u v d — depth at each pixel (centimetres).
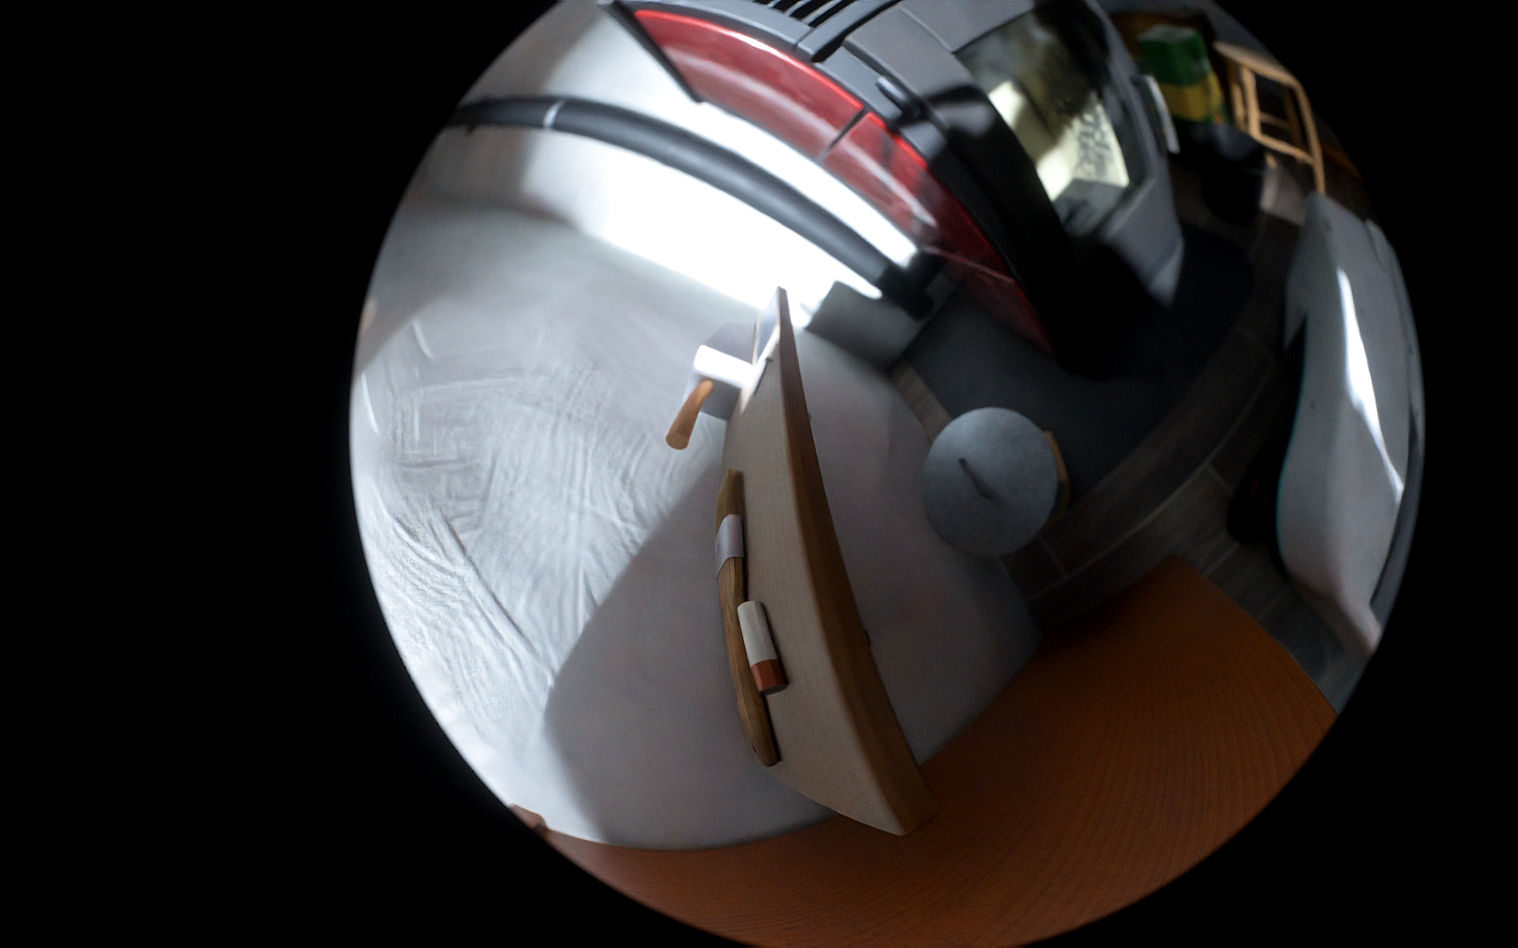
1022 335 62.3
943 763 13.8
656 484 23.1
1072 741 9.2
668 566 18.6
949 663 28.6
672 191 43.6
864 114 16.9
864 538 38.2
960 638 33.3
